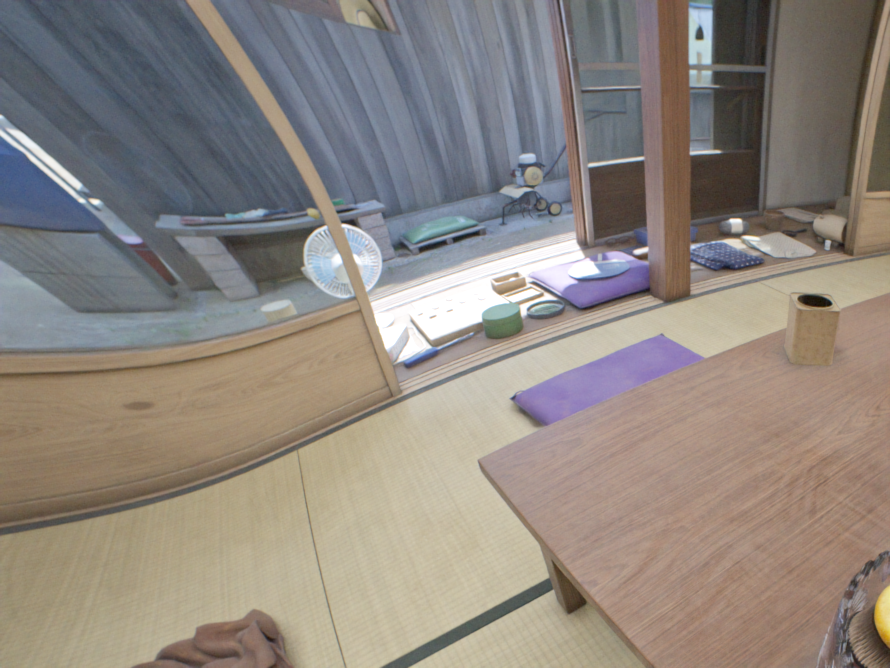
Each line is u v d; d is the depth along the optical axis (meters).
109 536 1.036
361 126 3.444
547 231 4.033
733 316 1.741
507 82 3.798
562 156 4.480
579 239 2.345
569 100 1.836
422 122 3.631
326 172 3.475
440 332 1.654
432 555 1.011
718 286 1.935
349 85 3.309
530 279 2.034
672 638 0.516
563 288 1.839
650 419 0.762
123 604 0.905
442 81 3.560
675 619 0.531
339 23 3.174
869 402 0.803
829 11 2.291
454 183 4.066
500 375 1.482
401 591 0.947
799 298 0.860
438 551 1.019
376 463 1.214
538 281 1.947
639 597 0.549
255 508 1.105
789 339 0.876
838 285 1.994
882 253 2.379
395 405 1.395
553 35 1.718
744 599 0.548
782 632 0.520
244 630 0.774
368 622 0.894
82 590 0.931
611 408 0.781
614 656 0.867
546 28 3.741
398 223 3.986
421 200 3.983
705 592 0.554
